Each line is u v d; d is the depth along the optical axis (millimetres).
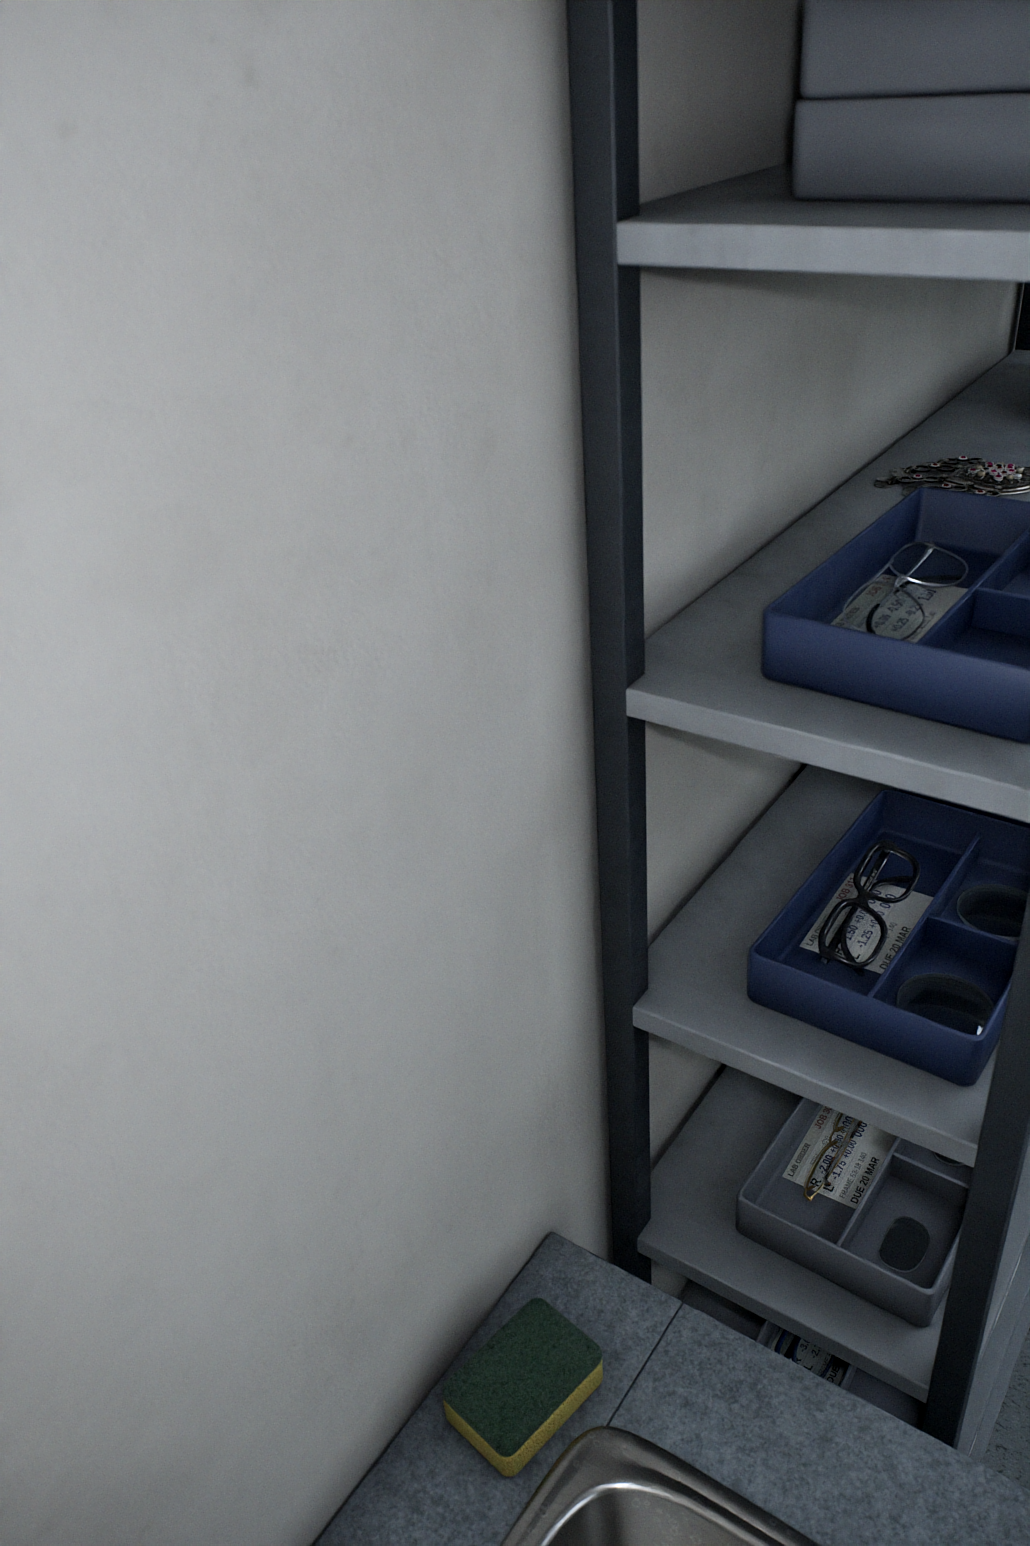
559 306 619
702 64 673
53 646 421
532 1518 737
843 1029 815
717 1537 734
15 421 387
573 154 583
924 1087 780
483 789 678
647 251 586
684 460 778
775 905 949
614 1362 823
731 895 964
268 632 506
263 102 435
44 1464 523
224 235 436
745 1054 818
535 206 581
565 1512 740
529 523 648
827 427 968
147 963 497
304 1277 655
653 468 746
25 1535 525
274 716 522
